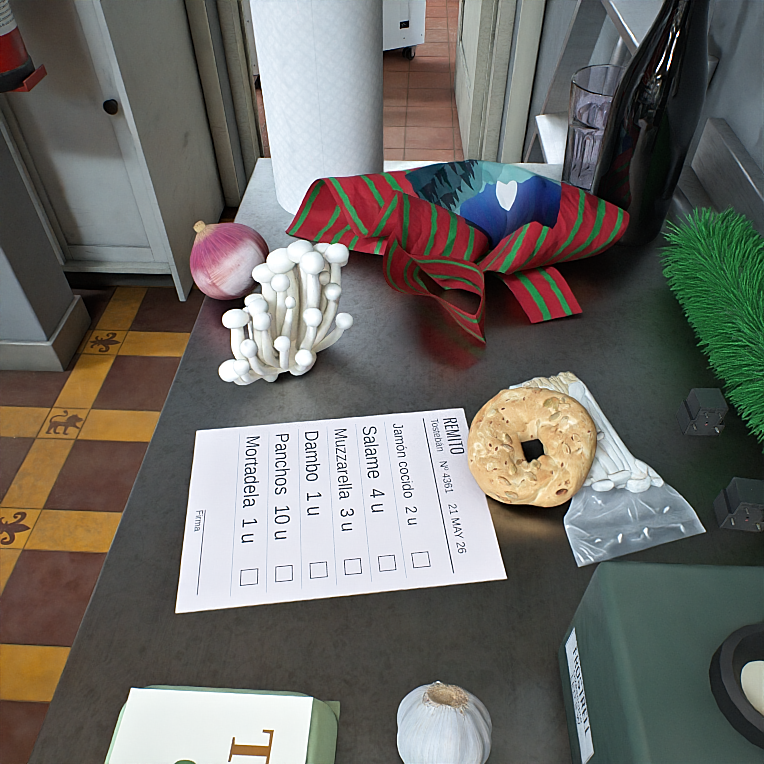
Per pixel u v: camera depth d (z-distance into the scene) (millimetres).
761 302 484
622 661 277
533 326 591
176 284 1919
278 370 537
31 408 1667
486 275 644
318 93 614
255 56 2905
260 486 470
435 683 347
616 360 560
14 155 1650
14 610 1295
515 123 2065
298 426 509
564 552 434
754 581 301
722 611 291
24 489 1495
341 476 476
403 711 339
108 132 1625
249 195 751
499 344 575
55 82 1542
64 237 1852
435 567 426
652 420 513
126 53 1513
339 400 530
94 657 387
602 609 299
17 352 1712
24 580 1339
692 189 757
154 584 419
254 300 488
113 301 1965
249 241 579
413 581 419
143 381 1732
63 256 1884
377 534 443
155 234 1827
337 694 372
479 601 411
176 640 394
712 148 737
